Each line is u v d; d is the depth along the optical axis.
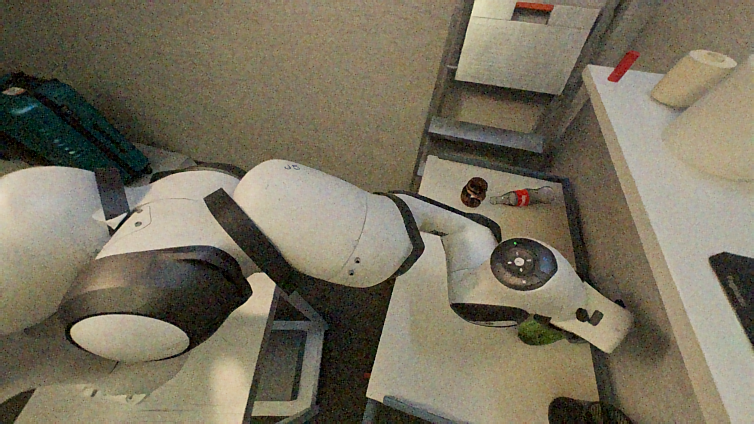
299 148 1.490
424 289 0.584
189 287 0.173
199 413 0.491
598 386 0.474
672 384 0.402
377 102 1.085
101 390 0.443
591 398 0.468
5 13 1.300
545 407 0.460
